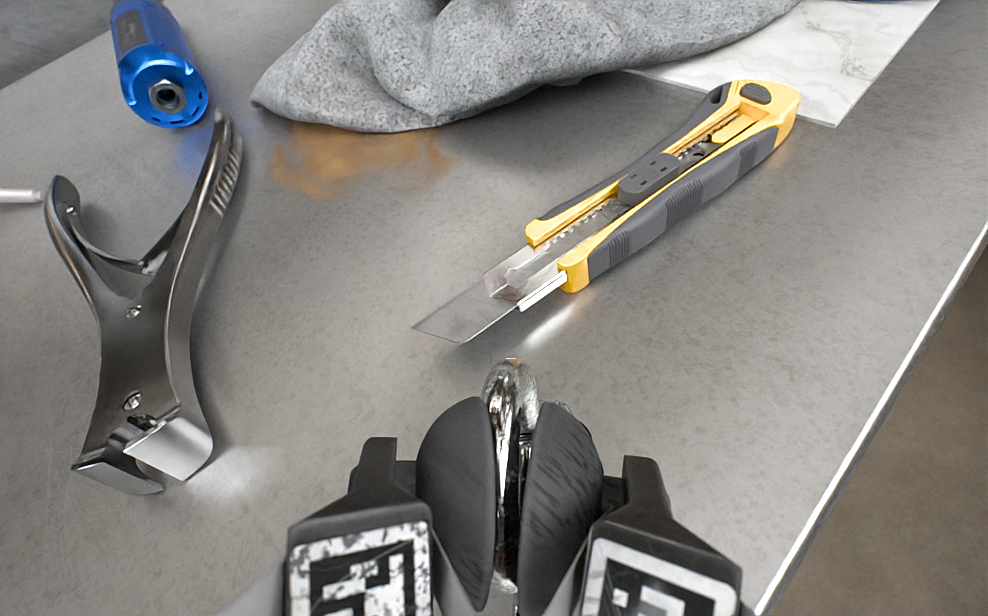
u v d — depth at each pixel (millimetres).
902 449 764
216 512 163
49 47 453
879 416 141
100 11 466
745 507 134
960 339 840
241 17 400
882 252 169
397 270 209
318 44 256
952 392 796
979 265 908
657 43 224
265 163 274
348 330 195
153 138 315
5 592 161
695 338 165
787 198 190
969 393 790
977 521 695
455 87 231
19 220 290
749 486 137
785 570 125
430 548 72
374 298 202
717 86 211
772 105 197
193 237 221
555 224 184
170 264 211
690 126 200
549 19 212
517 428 97
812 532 129
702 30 234
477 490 86
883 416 141
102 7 466
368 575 68
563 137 237
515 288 175
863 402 143
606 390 160
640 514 74
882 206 180
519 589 85
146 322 193
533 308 184
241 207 255
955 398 790
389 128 261
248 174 271
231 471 170
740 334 162
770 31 249
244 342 202
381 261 213
